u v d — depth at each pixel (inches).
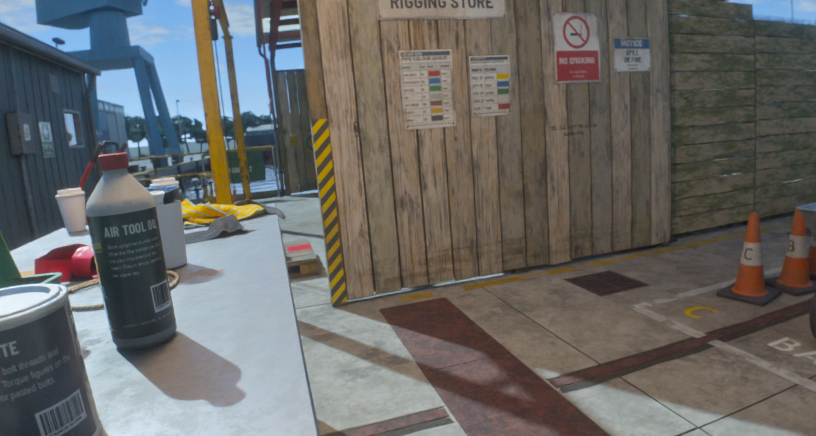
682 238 159.32
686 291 111.90
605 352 86.73
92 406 14.98
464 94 124.34
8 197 161.27
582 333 95.57
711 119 154.68
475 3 121.50
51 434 13.07
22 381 12.48
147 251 21.84
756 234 101.09
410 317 111.29
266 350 21.23
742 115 158.81
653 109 142.26
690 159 154.18
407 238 125.50
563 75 131.60
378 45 116.24
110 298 21.40
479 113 126.08
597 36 133.01
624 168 142.07
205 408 16.66
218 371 19.49
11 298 14.52
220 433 15.08
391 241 124.34
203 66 117.38
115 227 20.84
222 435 14.97
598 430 64.36
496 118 127.93
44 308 13.16
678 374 76.20
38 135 191.11
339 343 100.63
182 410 16.58
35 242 55.78
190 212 57.43
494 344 94.00
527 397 74.50
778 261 125.39
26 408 12.54
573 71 132.33
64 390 13.60
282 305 27.04
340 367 89.99
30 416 12.62
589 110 136.05
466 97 124.61
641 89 140.00
